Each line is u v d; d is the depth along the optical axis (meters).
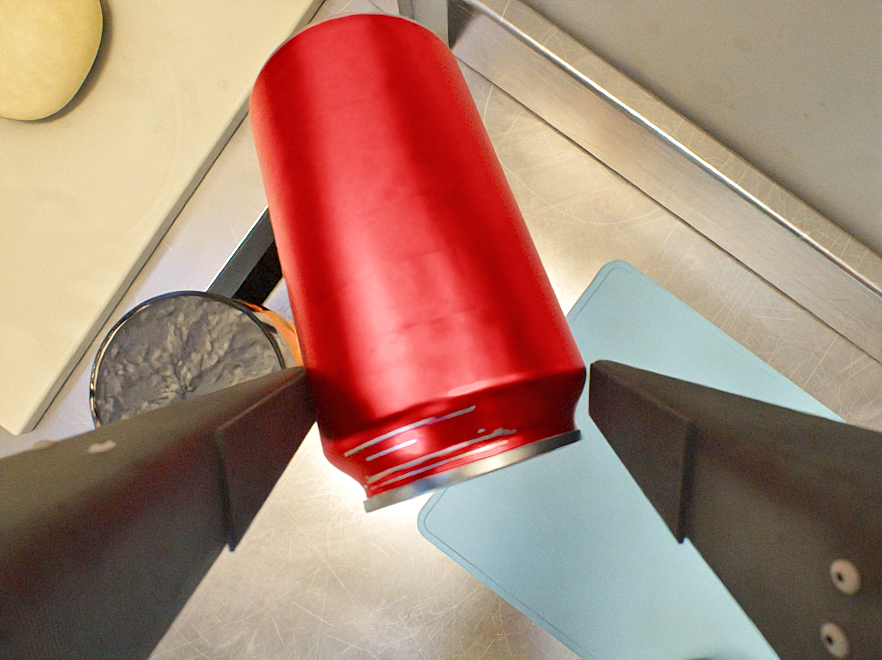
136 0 0.363
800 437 0.056
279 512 0.351
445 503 0.344
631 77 0.280
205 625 0.353
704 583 0.337
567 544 0.341
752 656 0.335
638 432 0.083
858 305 0.291
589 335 0.342
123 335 0.201
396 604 0.347
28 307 0.364
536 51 0.280
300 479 0.351
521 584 0.342
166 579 0.054
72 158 0.364
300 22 0.363
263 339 0.200
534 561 0.342
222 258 0.375
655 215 0.343
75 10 0.329
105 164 0.363
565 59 0.276
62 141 0.364
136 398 0.200
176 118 0.361
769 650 0.335
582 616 0.340
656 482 0.076
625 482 0.340
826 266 0.278
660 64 0.257
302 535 0.350
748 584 0.054
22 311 0.364
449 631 0.346
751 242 0.308
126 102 0.363
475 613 0.345
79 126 0.364
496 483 0.343
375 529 0.348
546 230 0.346
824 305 0.316
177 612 0.057
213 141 0.361
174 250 0.377
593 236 0.344
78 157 0.364
